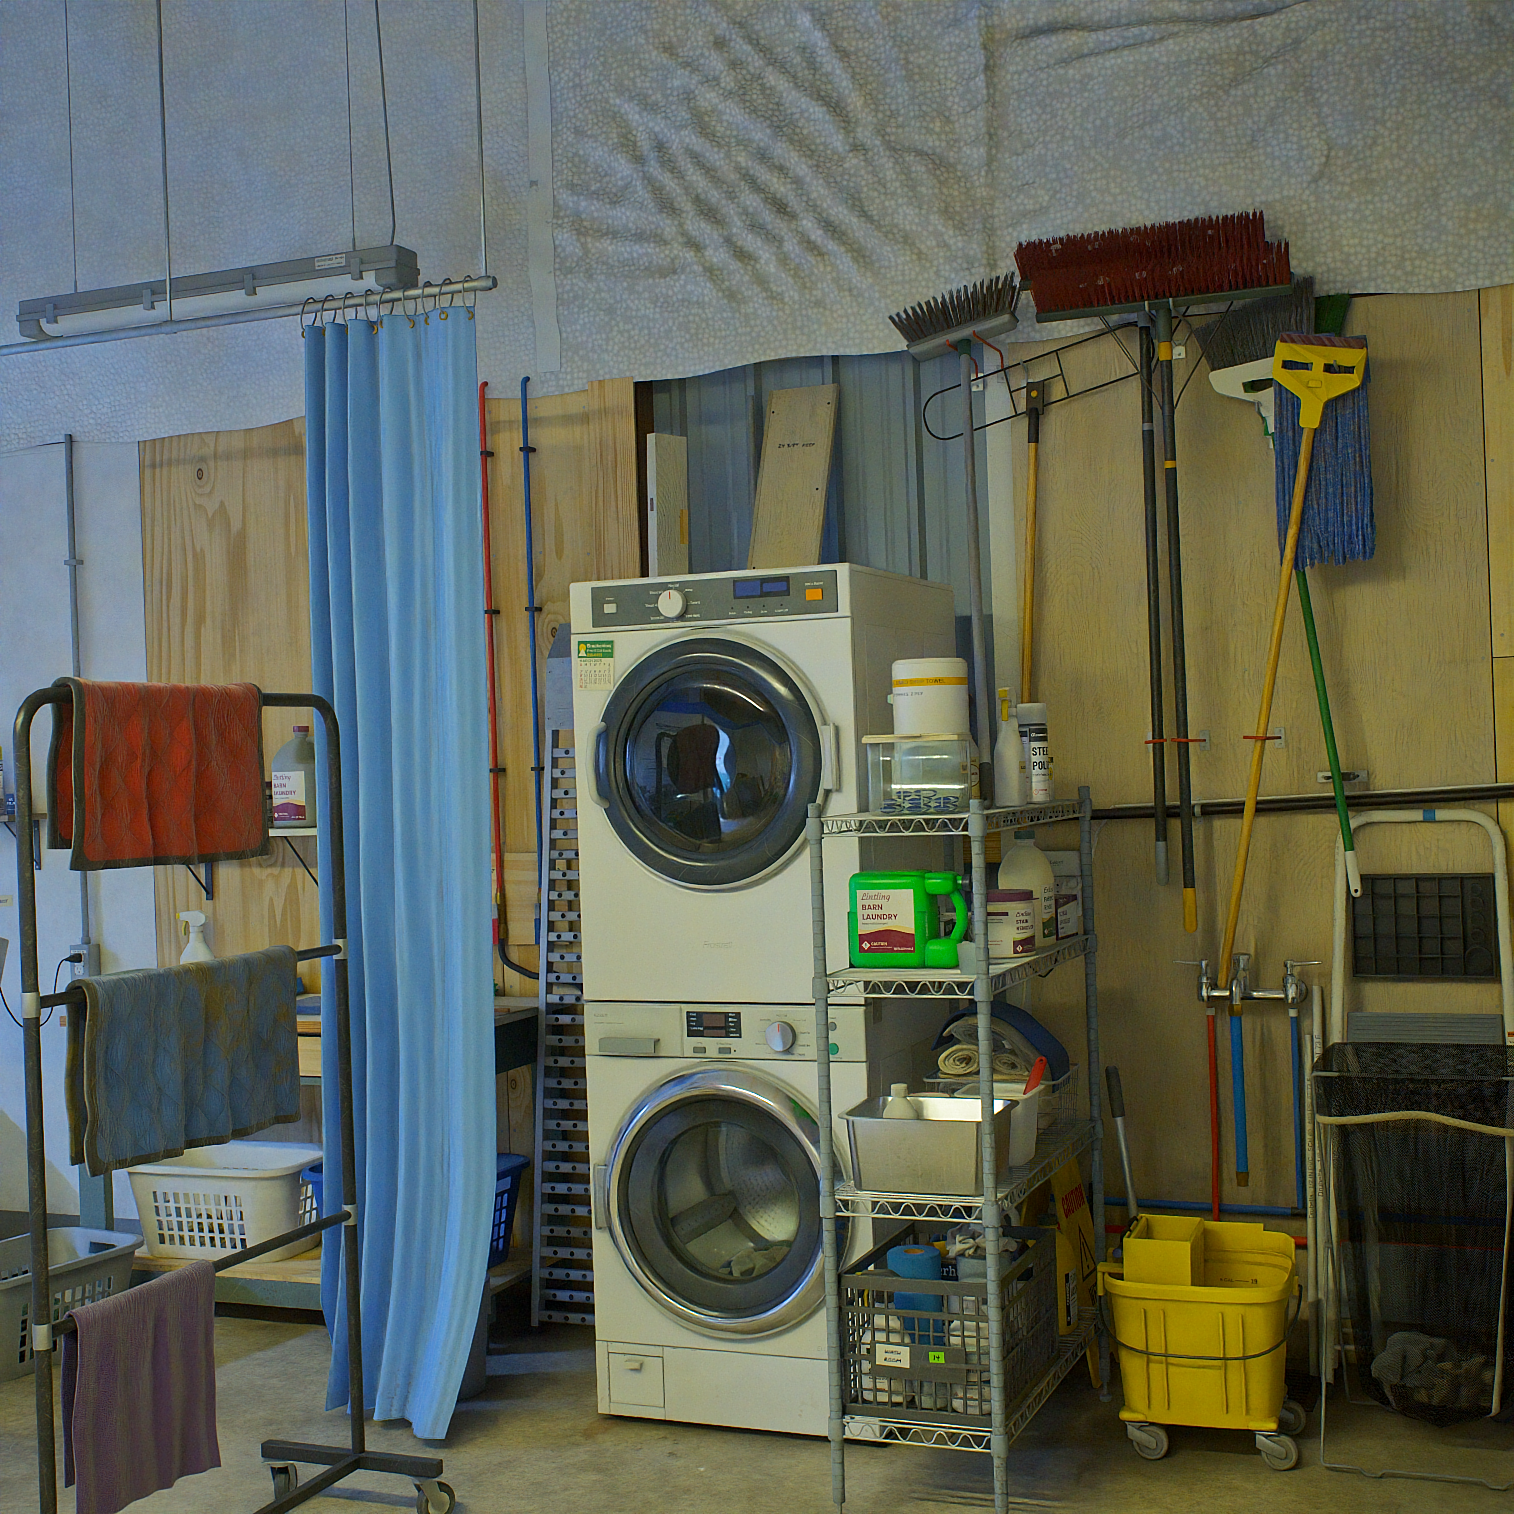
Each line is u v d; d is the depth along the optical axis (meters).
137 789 3.501
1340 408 4.673
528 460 5.670
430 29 5.770
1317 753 4.896
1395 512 4.820
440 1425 4.479
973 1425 3.895
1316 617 4.893
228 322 4.815
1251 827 4.770
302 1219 5.688
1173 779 5.029
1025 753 4.468
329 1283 4.723
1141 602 5.054
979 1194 3.926
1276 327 4.827
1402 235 4.794
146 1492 3.474
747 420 5.565
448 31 5.754
